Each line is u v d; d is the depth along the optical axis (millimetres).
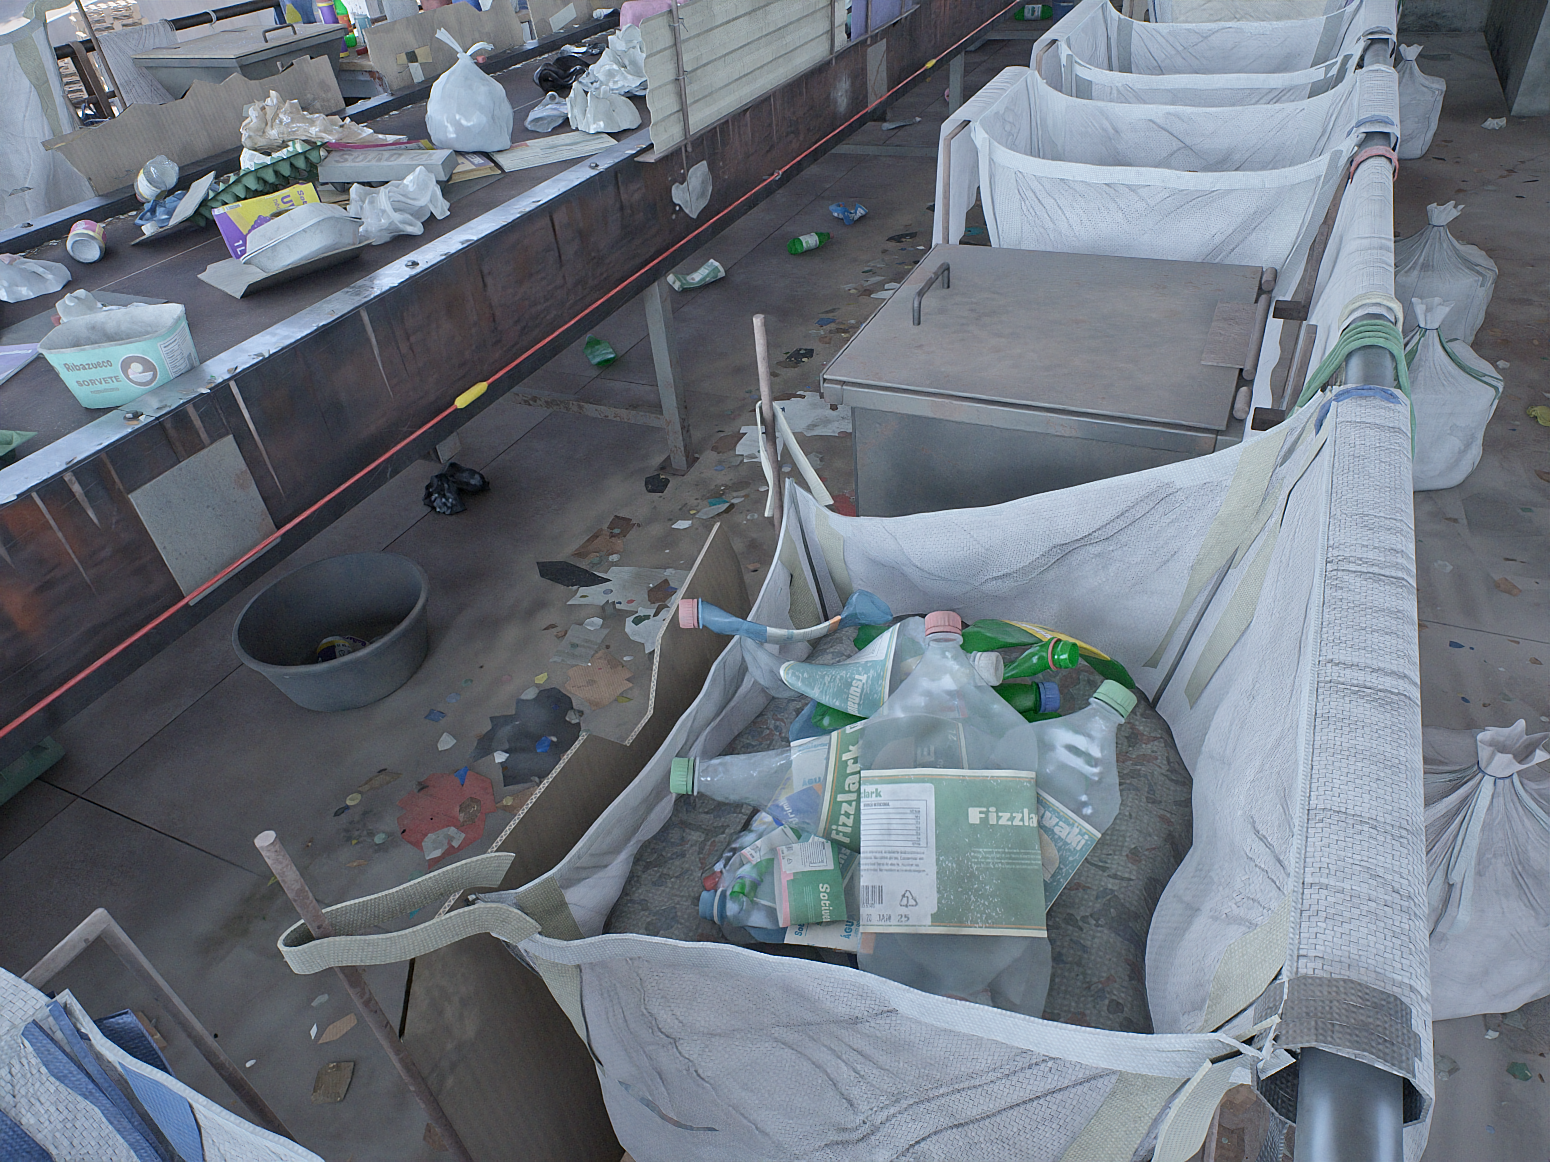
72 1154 541
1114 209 1727
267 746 2140
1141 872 944
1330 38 2385
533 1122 1117
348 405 1736
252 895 1836
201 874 1884
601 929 971
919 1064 691
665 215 2513
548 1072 1125
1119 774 1031
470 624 2411
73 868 1922
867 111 3546
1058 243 1792
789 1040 755
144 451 1425
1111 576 1123
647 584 2473
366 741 2126
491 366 2044
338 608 2408
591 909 938
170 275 2036
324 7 4104
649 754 1198
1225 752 864
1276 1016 465
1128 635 1133
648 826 1026
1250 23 2455
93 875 1904
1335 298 1176
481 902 802
